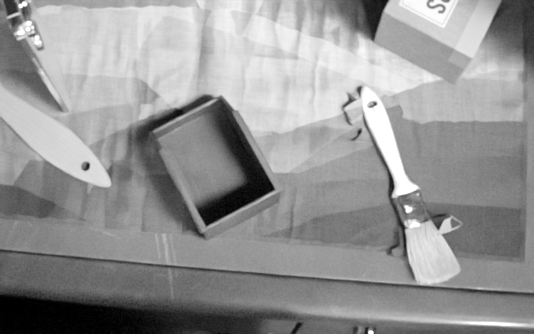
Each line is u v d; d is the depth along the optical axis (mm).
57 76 659
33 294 676
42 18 717
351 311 671
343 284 675
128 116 700
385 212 686
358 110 698
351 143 698
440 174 693
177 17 718
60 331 1451
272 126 700
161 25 716
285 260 678
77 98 703
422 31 655
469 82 710
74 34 714
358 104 698
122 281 673
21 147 693
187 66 709
